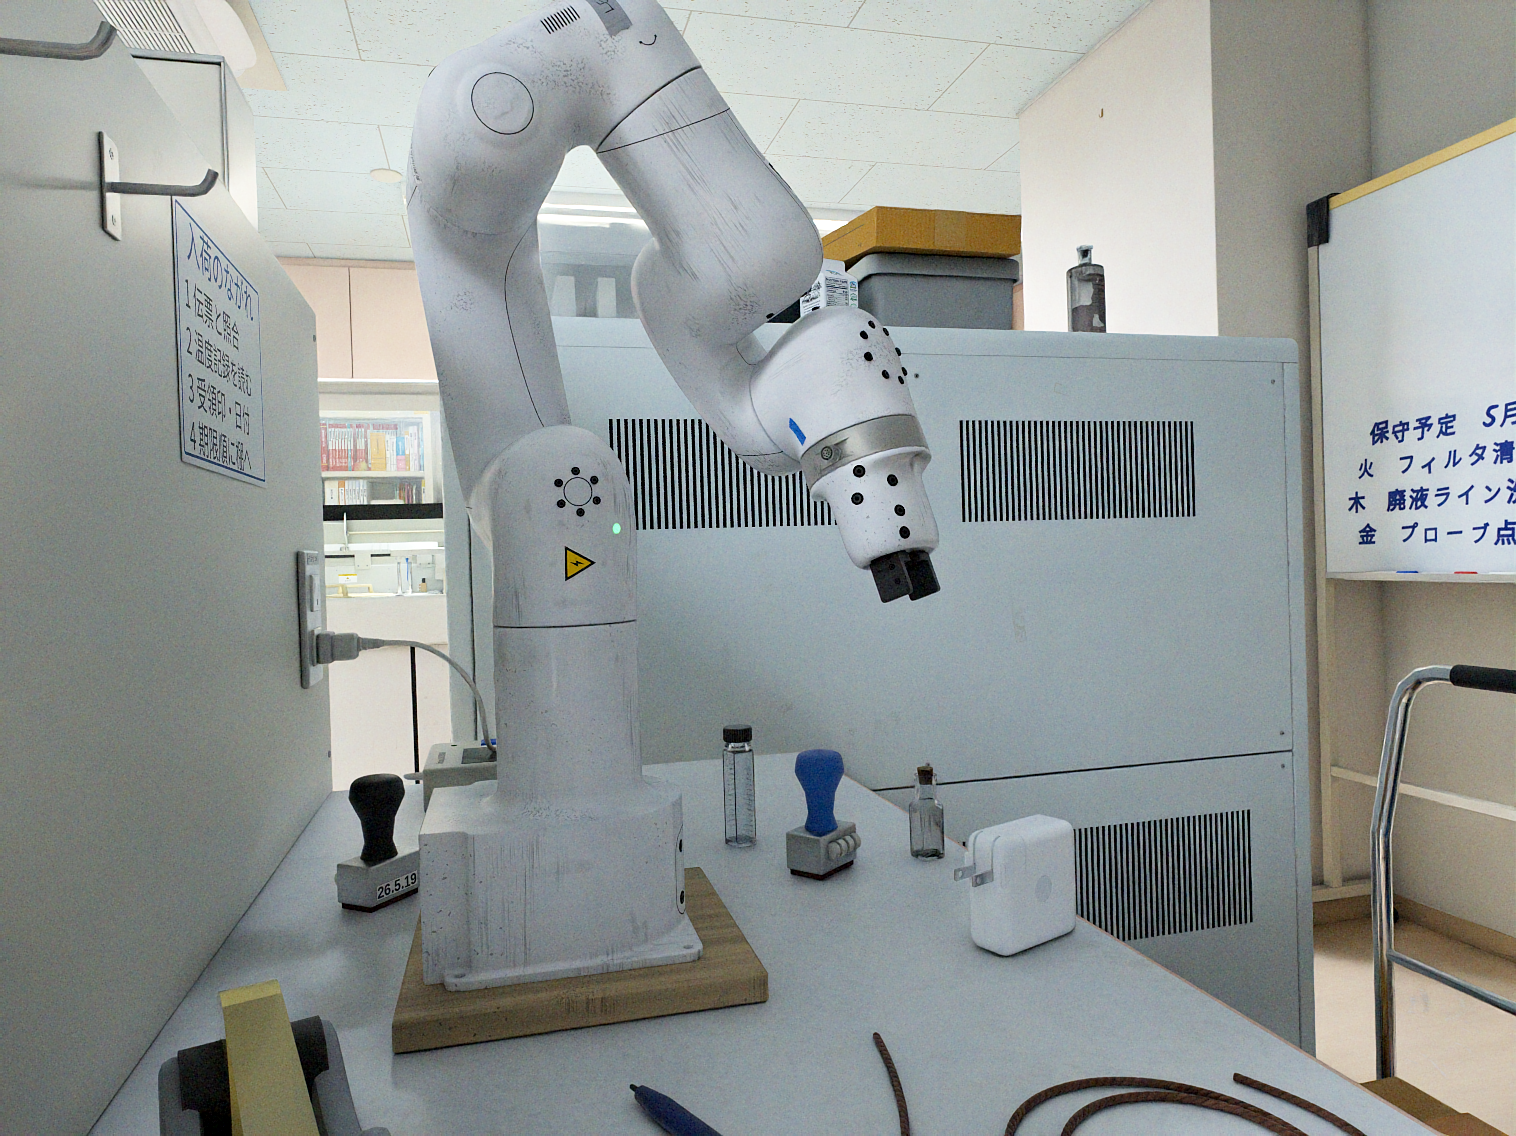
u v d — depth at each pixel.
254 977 0.547
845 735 1.327
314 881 0.712
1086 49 3.031
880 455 0.574
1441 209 2.228
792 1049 0.449
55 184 0.397
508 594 0.526
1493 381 2.126
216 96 0.835
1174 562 1.456
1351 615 2.658
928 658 1.357
